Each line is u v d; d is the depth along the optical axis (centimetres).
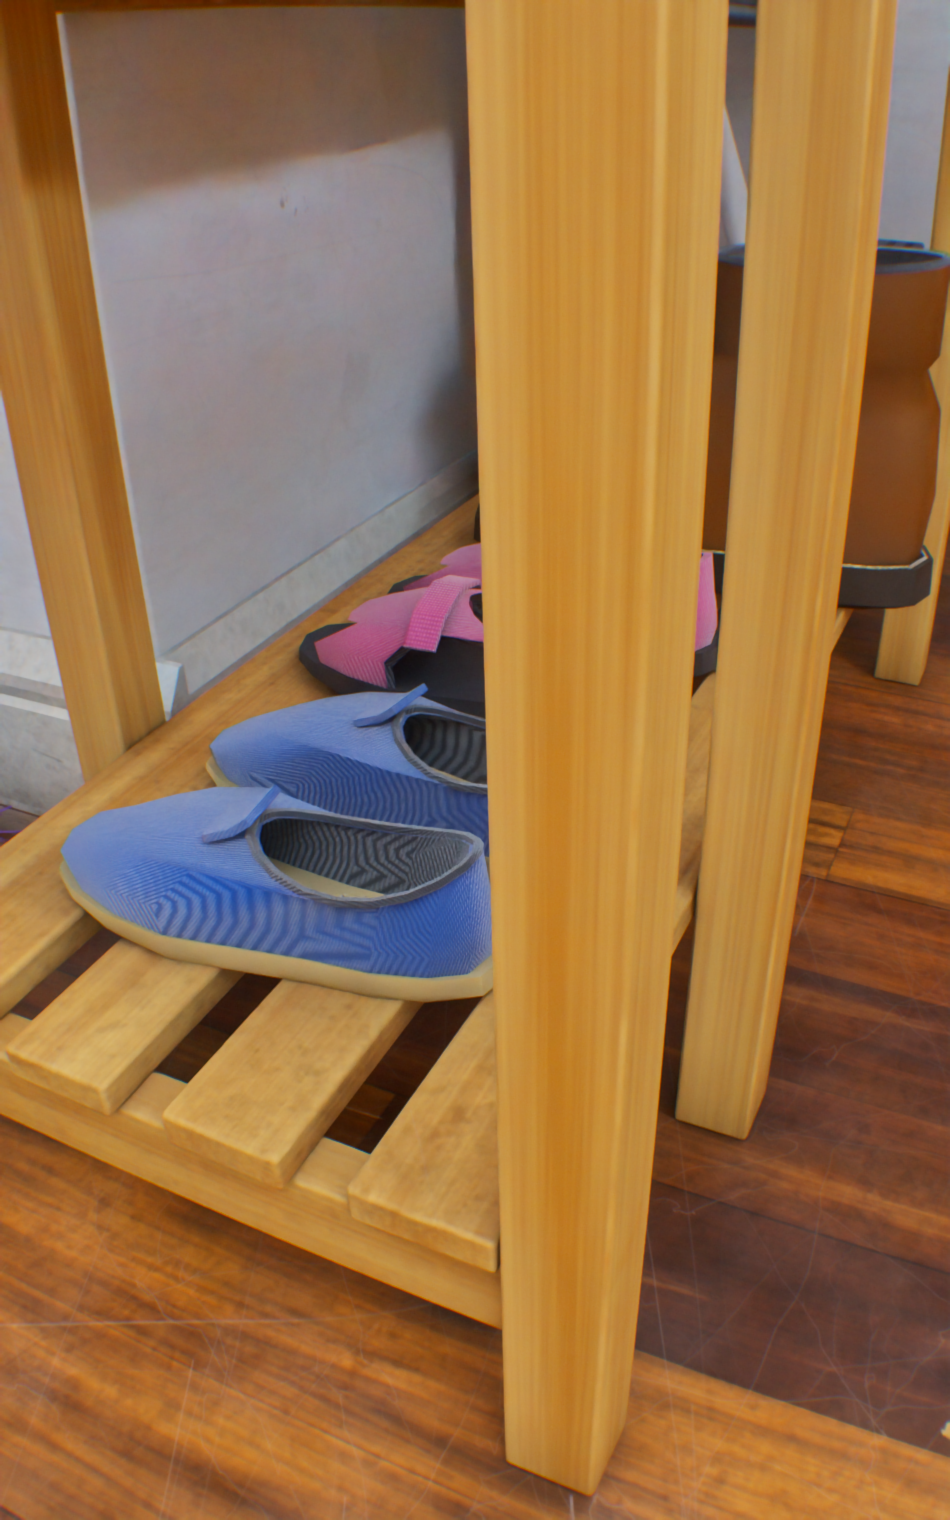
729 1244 46.4
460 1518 37.6
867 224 31.7
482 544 21.5
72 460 47.8
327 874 44.9
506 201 18.0
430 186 77.0
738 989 46.5
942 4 98.7
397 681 56.7
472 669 57.5
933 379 72.0
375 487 80.1
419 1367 42.4
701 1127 51.4
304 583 73.5
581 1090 27.7
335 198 68.0
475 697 55.2
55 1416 40.7
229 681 60.2
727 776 41.8
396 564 71.9
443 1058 38.6
